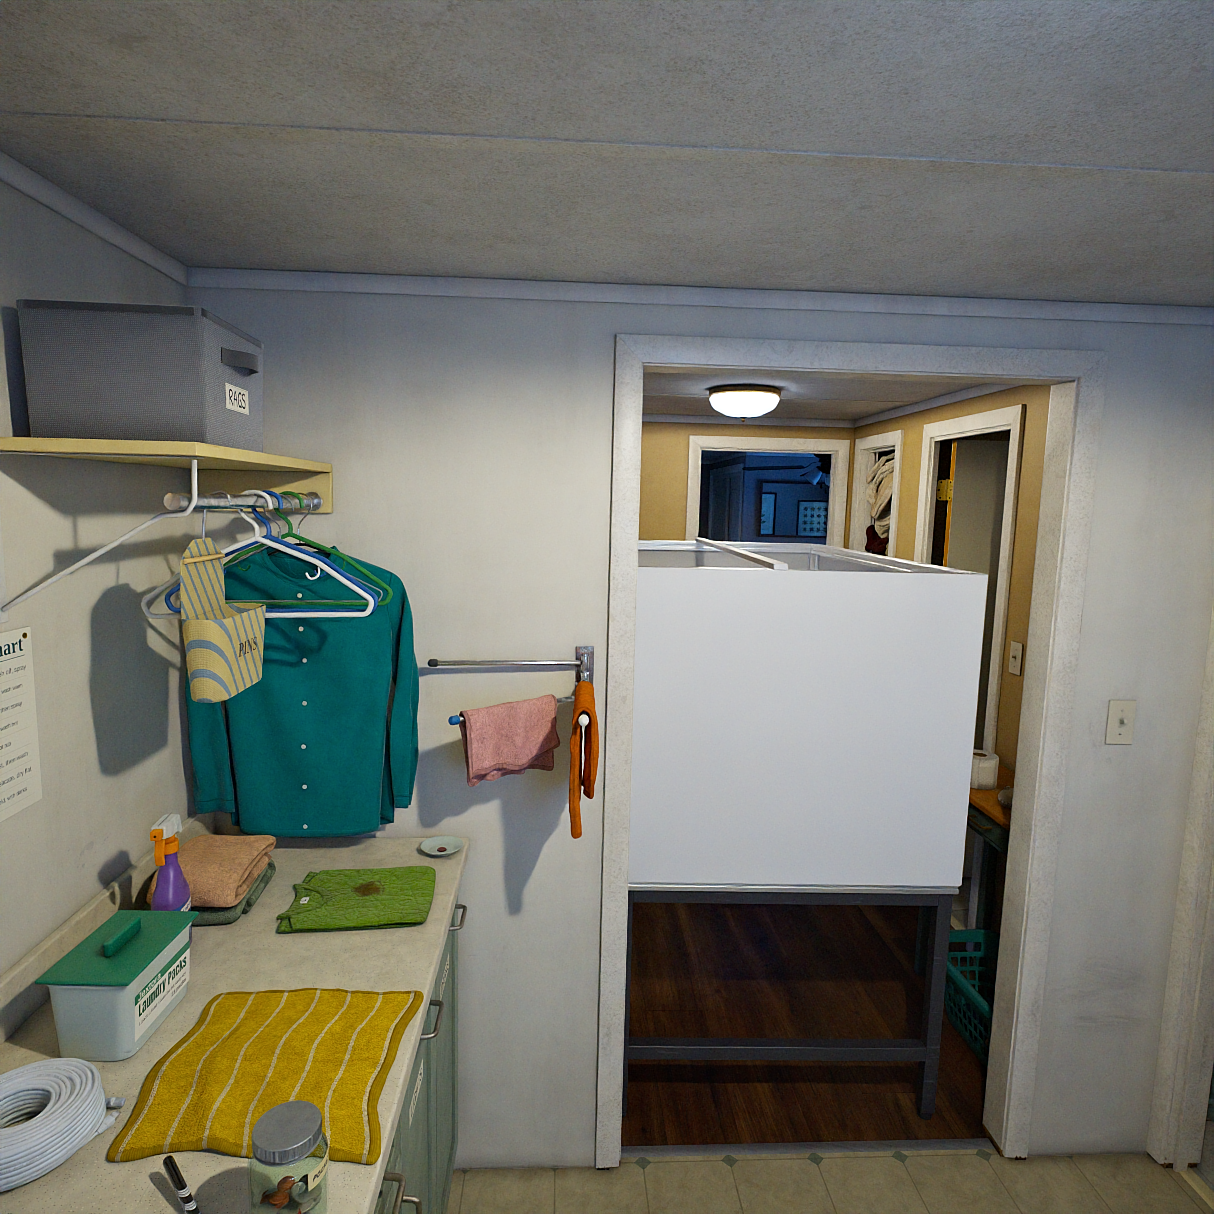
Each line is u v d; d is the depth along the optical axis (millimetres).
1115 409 1858
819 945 3096
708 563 3496
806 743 2058
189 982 1314
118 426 1172
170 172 1205
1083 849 1999
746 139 1051
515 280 1738
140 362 1161
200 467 1643
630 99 954
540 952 1956
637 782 2062
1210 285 1664
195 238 1515
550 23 806
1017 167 1108
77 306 1142
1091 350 1837
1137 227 1339
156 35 844
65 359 1152
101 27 832
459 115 1004
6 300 1167
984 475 3433
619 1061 1991
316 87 944
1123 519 1894
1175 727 1970
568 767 1899
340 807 1758
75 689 1349
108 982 1097
